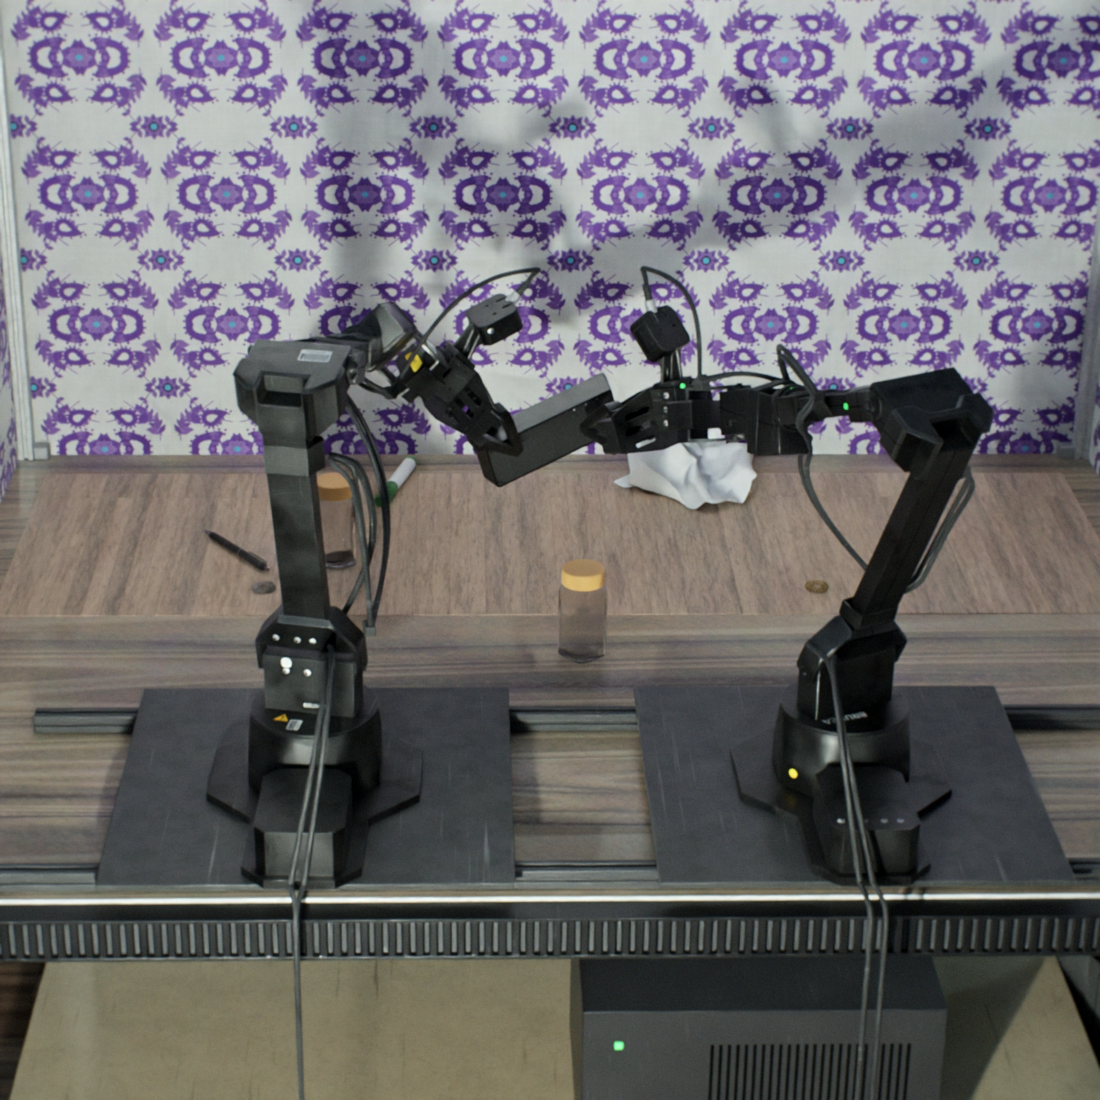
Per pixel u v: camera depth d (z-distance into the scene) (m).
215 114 3.037
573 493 3.113
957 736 2.494
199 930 2.233
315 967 3.335
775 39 3.017
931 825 2.335
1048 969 3.347
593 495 3.108
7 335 3.121
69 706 2.589
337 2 2.985
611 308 3.153
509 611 2.803
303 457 2.193
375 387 2.502
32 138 3.044
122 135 3.045
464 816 2.342
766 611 2.809
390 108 3.040
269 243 3.107
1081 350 3.193
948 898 2.275
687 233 3.115
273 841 2.213
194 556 2.931
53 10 2.980
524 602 2.825
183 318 3.144
